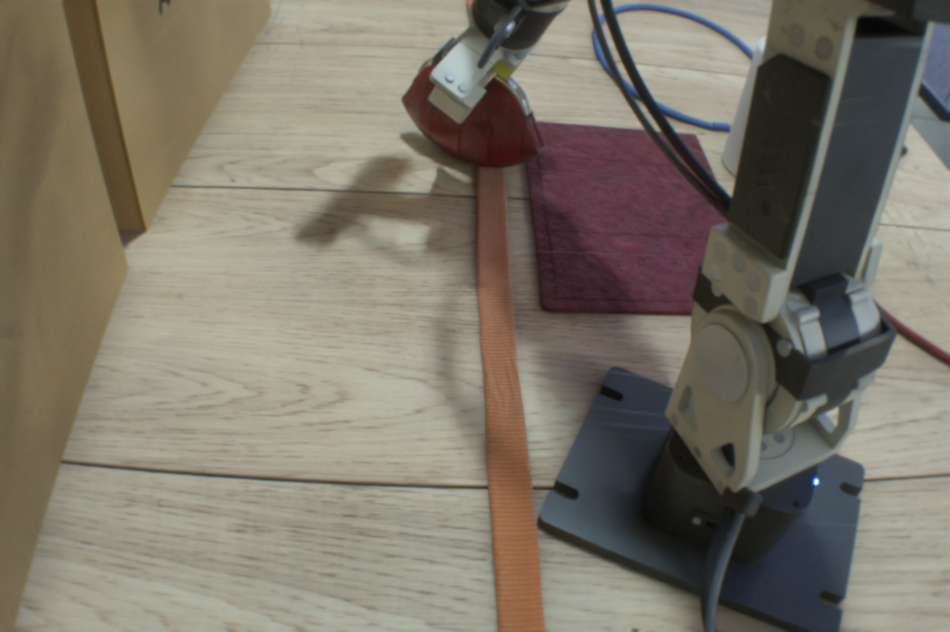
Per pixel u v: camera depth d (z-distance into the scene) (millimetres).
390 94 736
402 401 465
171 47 568
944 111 863
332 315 513
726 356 325
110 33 457
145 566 368
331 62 779
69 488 396
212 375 466
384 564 385
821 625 360
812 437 371
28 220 367
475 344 504
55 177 398
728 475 346
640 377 481
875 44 245
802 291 310
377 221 590
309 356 485
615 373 482
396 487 421
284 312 512
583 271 559
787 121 270
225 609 357
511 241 584
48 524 377
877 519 420
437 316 520
